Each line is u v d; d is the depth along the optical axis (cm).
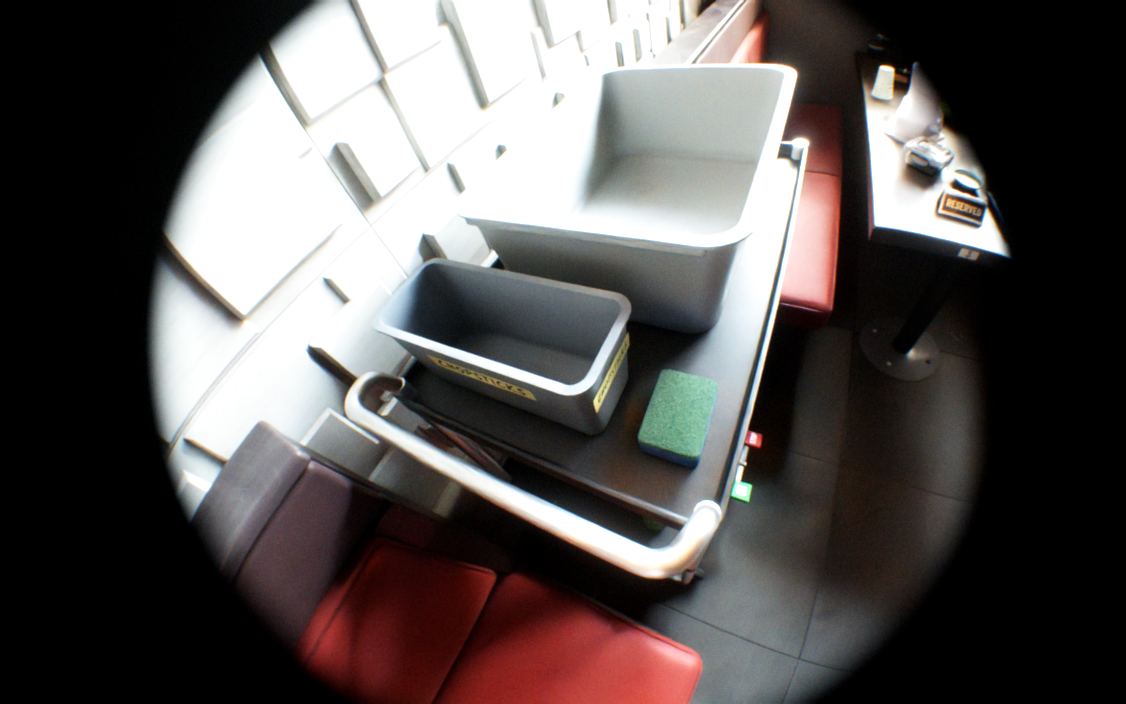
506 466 83.3
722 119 67.6
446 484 77.8
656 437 38.7
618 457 41.4
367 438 56.6
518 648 68.9
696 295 41.9
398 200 53.8
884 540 101.1
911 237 77.6
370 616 41.1
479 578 63.8
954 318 138.9
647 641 66.5
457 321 55.8
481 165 65.3
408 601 46.7
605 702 60.6
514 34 61.5
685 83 65.8
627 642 66.6
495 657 68.4
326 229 43.6
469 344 55.9
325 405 49.9
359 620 39.8
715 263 37.2
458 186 63.2
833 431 125.0
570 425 43.1
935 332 137.5
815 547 105.3
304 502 34.8
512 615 72.9
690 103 68.1
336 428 51.3
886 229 79.5
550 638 69.1
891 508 105.9
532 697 62.9
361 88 43.2
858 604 92.9
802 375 140.2
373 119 45.5
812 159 147.4
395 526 45.9
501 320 52.3
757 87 60.9
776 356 129.6
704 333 49.1
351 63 40.8
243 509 30.4
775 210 61.2
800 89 178.6
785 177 66.3
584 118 67.8
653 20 110.7
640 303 47.7
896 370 131.6
